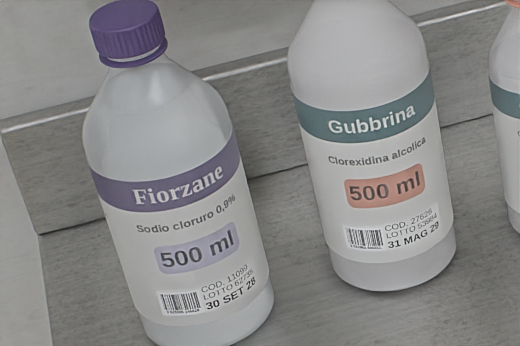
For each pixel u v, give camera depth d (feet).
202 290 2.543
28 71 2.845
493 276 2.709
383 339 2.608
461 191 2.930
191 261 2.507
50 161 2.902
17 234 3.028
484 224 2.836
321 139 2.528
